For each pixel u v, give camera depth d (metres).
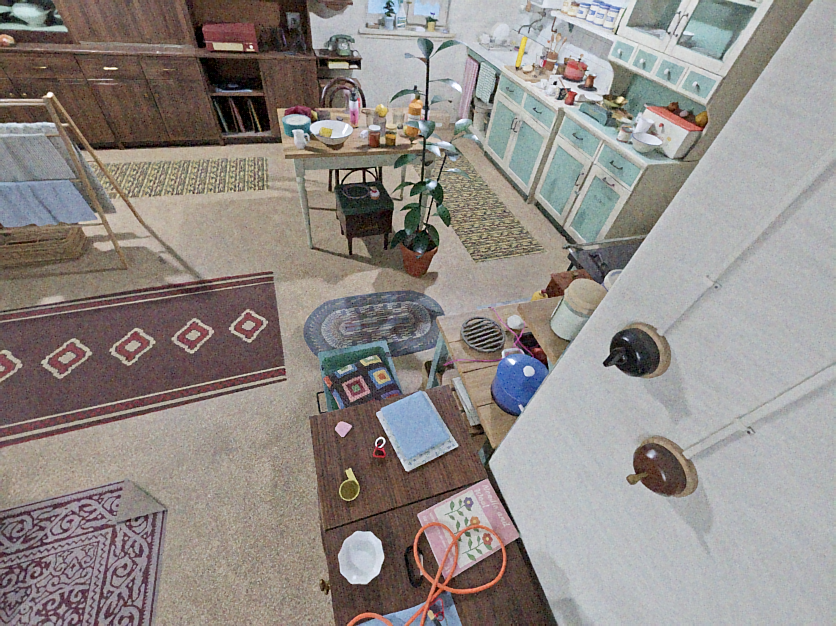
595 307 0.651
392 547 0.847
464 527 0.887
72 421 1.703
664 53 2.258
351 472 0.942
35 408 1.726
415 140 2.403
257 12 3.298
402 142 2.362
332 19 3.516
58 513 1.458
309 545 1.475
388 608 0.773
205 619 1.297
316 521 1.534
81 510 1.473
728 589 0.415
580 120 2.696
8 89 2.847
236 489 1.585
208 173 3.255
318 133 2.262
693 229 0.388
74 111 3.064
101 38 2.907
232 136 3.579
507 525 0.899
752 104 0.322
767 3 1.746
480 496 0.938
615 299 0.502
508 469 0.904
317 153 2.149
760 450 0.361
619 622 0.602
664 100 2.586
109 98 3.070
